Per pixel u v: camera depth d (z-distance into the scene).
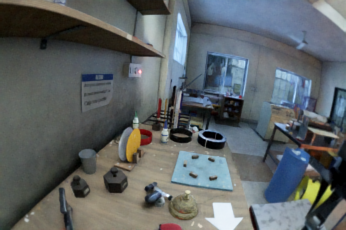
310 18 1.419
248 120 4.501
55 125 0.394
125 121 0.965
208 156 0.726
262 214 0.415
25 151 0.268
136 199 0.427
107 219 0.327
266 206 0.453
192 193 0.483
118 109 0.843
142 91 1.185
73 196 0.368
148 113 1.450
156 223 0.346
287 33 2.667
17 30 0.137
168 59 1.550
